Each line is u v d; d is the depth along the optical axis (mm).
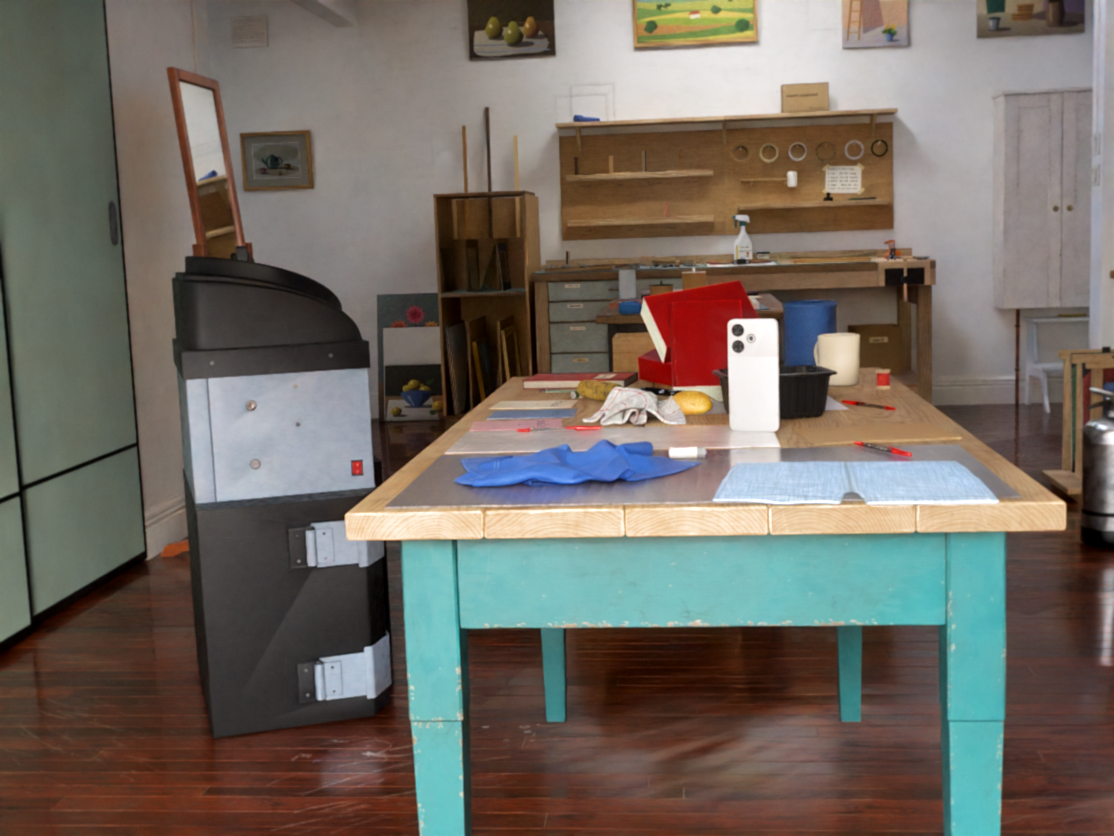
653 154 8010
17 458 3800
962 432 2027
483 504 1597
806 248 8016
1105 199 5429
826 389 2225
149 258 4902
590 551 1637
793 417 2230
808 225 7980
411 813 2587
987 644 1596
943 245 7939
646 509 1554
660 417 2220
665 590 1634
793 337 2828
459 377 7834
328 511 3032
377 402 8360
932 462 1751
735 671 3347
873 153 7862
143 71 4886
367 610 3083
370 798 2663
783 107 7754
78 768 2872
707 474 1740
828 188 7941
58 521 4108
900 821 2475
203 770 2836
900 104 7858
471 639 3693
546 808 2587
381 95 8133
